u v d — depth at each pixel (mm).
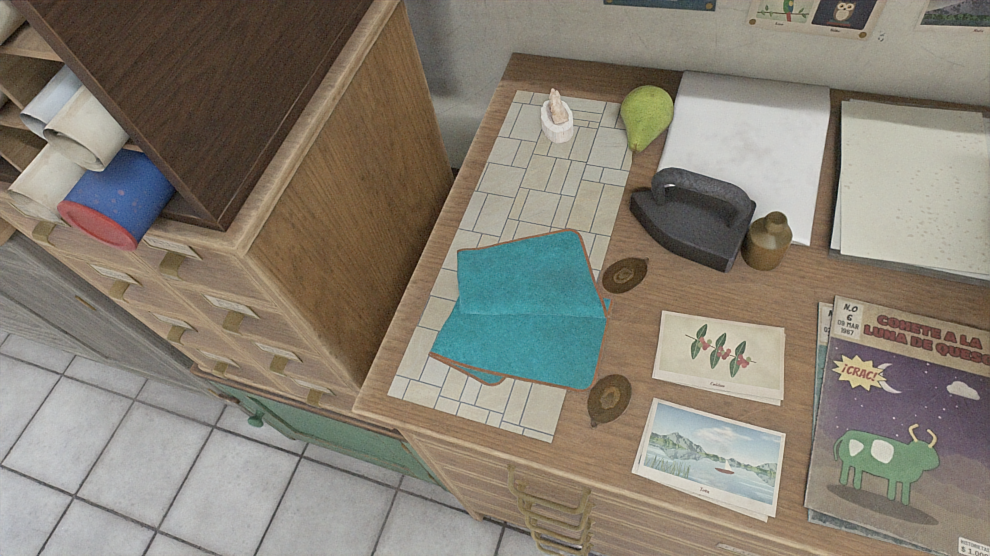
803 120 898
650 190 854
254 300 766
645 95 893
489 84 1188
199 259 697
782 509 660
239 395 1338
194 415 1741
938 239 773
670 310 798
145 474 1670
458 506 1513
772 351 747
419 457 1261
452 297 851
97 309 1181
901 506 641
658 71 1021
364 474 1586
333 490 1576
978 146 836
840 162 878
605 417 736
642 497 687
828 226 828
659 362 759
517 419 750
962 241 768
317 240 774
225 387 1311
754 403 722
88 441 1745
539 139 978
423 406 778
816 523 649
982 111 889
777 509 661
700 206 828
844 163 852
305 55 693
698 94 947
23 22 479
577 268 843
